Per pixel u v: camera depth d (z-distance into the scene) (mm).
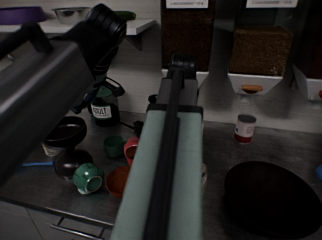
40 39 258
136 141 724
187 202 210
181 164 244
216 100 995
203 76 747
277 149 860
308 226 526
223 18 817
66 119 780
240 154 839
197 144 265
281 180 667
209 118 1053
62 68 267
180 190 220
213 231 577
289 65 839
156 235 164
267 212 608
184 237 187
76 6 945
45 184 733
